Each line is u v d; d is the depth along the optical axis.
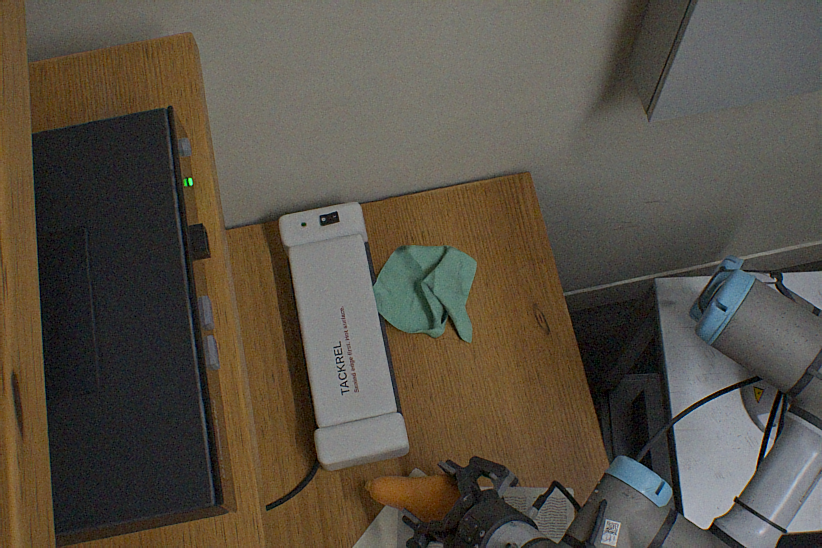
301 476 1.195
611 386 1.735
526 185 1.328
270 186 1.245
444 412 1.220
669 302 1.275
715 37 0.949
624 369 1.621
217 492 0.618
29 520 0.266
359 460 1.155
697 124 1.330
